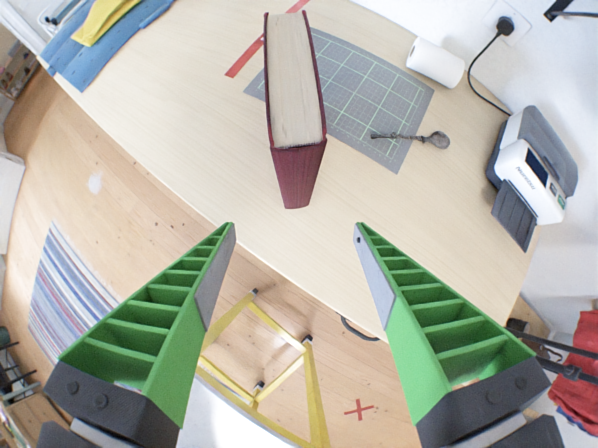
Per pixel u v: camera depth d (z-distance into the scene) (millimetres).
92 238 1190
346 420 1139
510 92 385
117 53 400
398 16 415
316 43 410
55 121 1266
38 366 1006
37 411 686
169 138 378
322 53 407
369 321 359
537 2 157
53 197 1199
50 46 397
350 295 363
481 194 392
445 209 384
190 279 86
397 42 424
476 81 426
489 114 416
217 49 404
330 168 383
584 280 570
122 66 395
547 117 347
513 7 209
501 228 387
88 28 383
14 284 1079
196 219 1236
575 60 182
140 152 374
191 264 95
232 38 408
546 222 329
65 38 401
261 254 364
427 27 396
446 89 415
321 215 374
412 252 374
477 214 387
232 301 1198
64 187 1213
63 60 387
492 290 372
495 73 377
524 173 302
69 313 1113
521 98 373
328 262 367
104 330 55
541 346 965
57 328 1086
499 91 408
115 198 1226
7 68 854
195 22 414
